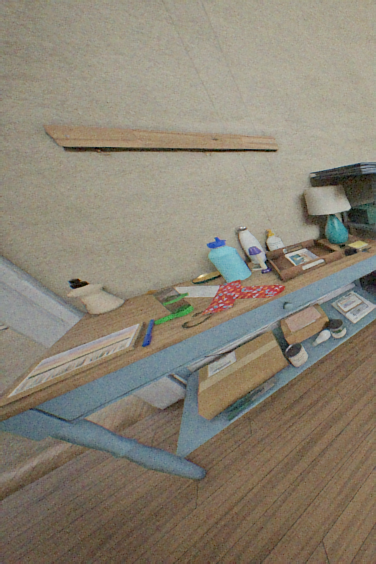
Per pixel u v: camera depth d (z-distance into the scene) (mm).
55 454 735
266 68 782
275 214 963
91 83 539
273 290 633
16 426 353
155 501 600
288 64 827
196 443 615
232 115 753
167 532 543
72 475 677
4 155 487
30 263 553
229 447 709
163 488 626
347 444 686
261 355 833
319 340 937
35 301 558
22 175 510
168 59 615
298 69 857
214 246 662
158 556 508
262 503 576
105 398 424
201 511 573
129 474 666
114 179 610
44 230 553
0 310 533
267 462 661
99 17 520
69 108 527
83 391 399
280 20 770
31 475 683
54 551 531
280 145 893
